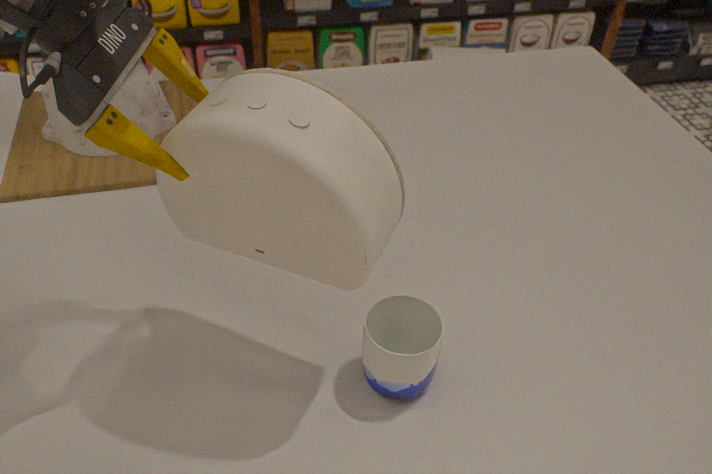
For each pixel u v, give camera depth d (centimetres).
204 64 218.9
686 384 64.8
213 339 67.2
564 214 84.3
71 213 81.4
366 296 72.4
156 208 82.6
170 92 102.3
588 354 67.2
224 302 71.0
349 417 60.8
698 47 261.4
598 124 101.2
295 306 70.9
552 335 69.0
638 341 68.8
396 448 58.5
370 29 226.3
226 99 46.7
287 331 68.3
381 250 50.9
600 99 107.1
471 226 81.9
